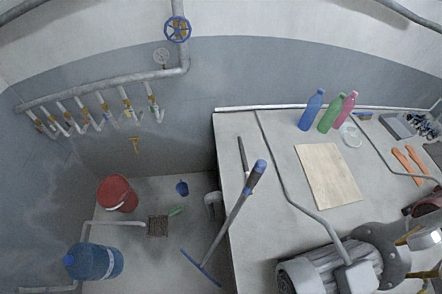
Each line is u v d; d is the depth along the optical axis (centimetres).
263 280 44.0
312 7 52.3
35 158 70.5
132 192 122.3
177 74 61.6
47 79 57.2
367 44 65.1
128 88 74.9
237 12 54.2
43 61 49.8
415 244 15.4
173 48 63.4
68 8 38.0
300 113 97.8
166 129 103.7
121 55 60.5
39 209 68.0
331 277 28.1
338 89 91.8
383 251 29.9
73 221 95.8
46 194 75.8
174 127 103.4
